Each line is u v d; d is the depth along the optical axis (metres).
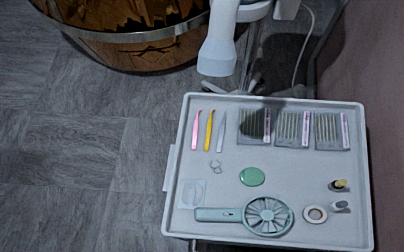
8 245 1.469
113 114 1.722
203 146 0.815
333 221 0.739
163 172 1.593
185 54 1.623
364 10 1.131
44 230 1.493
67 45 1.904
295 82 1.783
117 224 1.499
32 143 1.664
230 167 0.793
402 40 0.854
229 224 0.740
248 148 0.811
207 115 0.849
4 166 1.617
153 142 1.656
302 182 0.775
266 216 0.715
